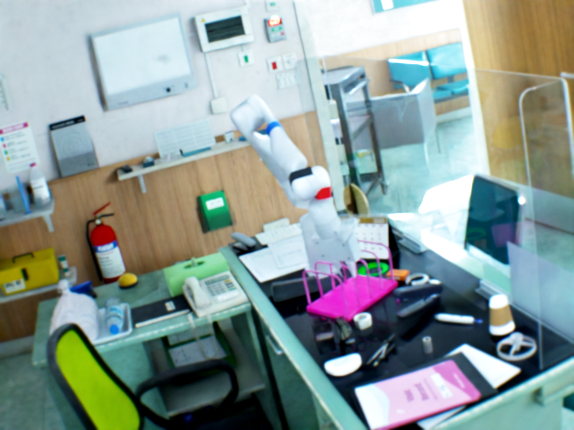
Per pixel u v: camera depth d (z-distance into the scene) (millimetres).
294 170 1854
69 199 3761
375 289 2106
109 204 3831
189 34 3802
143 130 3829
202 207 3956
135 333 2220
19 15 3530
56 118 3680
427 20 7099
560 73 3560
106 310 2301
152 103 3820
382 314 1968
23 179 3678
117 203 3843
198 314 2246
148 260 3945
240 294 2315
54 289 3812
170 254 3977
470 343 1686
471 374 1531
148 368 2248
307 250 2337
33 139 3658
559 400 1555
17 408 3154
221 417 2136
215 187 3989
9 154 3631
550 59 3607
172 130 3867
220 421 2095
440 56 7091
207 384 2451
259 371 2427
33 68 3600
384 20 6963
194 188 3955
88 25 3649
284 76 3998
